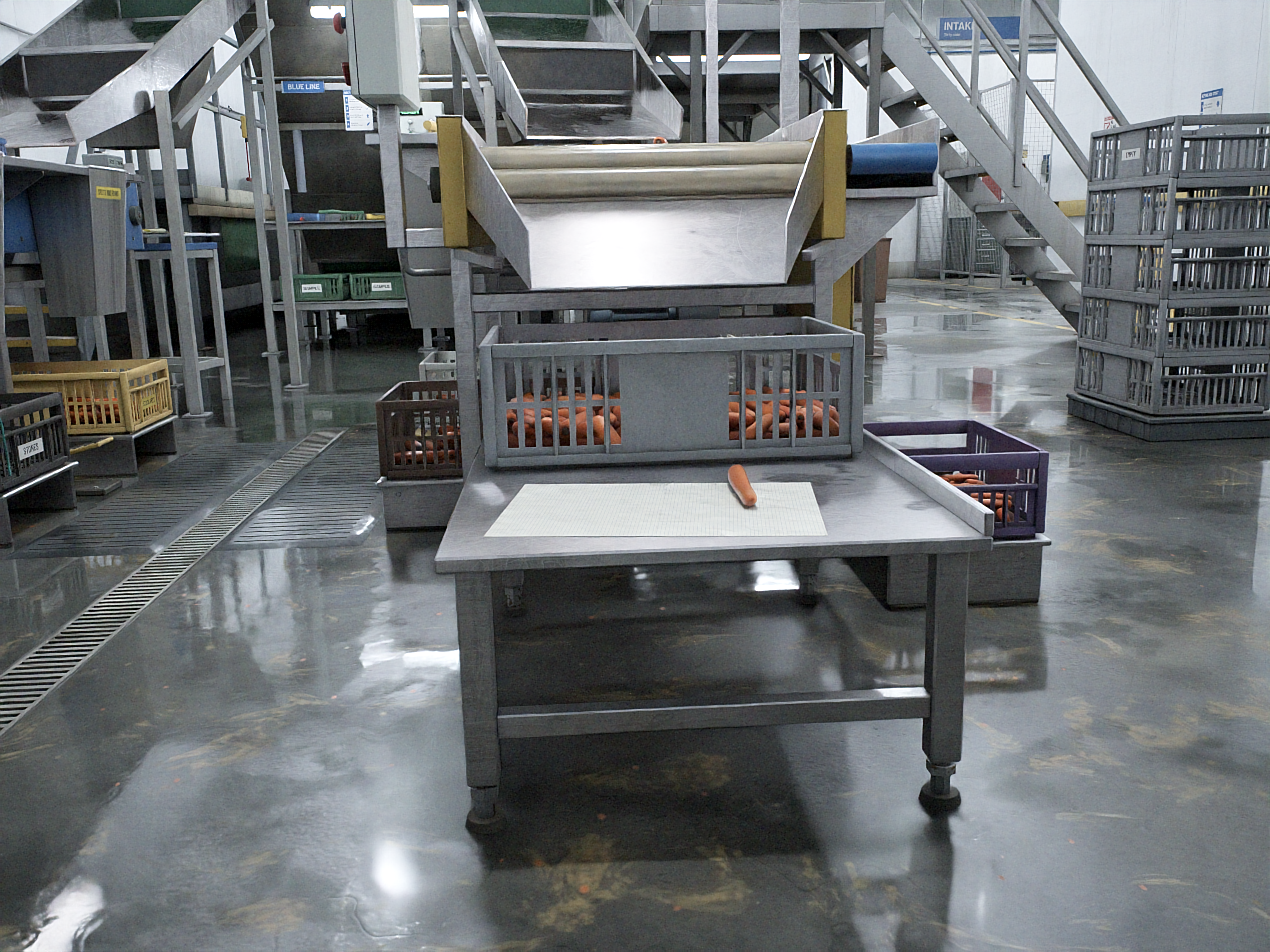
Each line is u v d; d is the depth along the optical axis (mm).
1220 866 1300
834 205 2294
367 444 4043
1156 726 1661
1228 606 2168
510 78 4384
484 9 5326
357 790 1522
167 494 3310
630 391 1768
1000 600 2208
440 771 1570
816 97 10770
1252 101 8199
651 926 1209
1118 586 2301
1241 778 1503
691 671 1905
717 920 1217
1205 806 1433
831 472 1720
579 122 4462
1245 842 1349
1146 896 1245
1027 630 2063
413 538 2791
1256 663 1889
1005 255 13044
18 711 1809
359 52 2201
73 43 5013
